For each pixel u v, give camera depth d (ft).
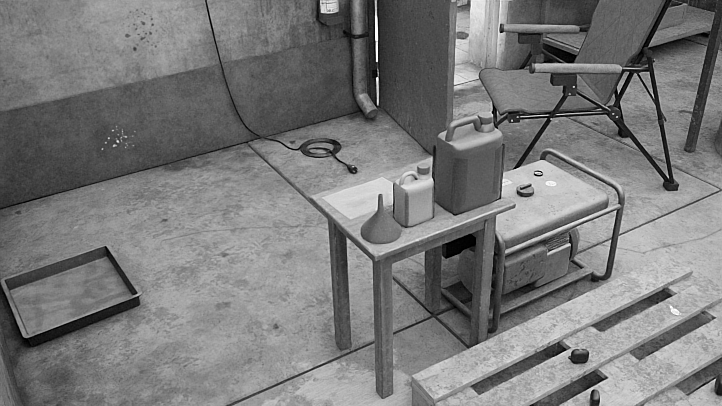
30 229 10.994
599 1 11.809
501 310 8.849
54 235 10.830
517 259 8.263
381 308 7.177
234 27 12.338
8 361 7.959
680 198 11.254
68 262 9.980
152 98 12.084
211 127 12.889
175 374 8.244
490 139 6.953
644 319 8.119
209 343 8.677
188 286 9.657
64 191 12.014
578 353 7.468
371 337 8.689
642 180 11.770
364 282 9.626
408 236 6.882
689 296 8.446
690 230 10.482
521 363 8.138
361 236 6.904
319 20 12.949
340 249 7.778
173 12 11.680
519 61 16.195
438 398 7.211
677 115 13.891
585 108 10.814
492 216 7.255
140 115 12.102
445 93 11.632
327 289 9.517
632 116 13.908
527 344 7.821
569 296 9.260
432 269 8.713
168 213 11.286
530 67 10.372
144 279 9.818
